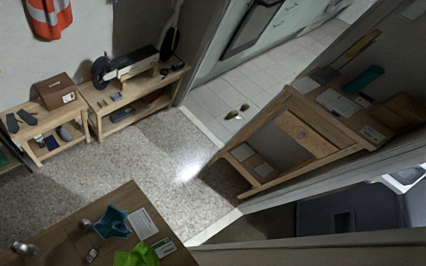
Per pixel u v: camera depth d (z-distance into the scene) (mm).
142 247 644
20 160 1406
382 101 804
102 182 1586
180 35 1439
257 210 1334
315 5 1794
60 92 1185
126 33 1283
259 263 491
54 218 1481
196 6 1236
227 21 1338
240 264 548
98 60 1151
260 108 1845
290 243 477
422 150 611
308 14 1867
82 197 1540
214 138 1727
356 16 2227
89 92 1384
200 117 1818
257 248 571
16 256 641
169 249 615
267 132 1268
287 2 1523
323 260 362
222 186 1554
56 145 1570
